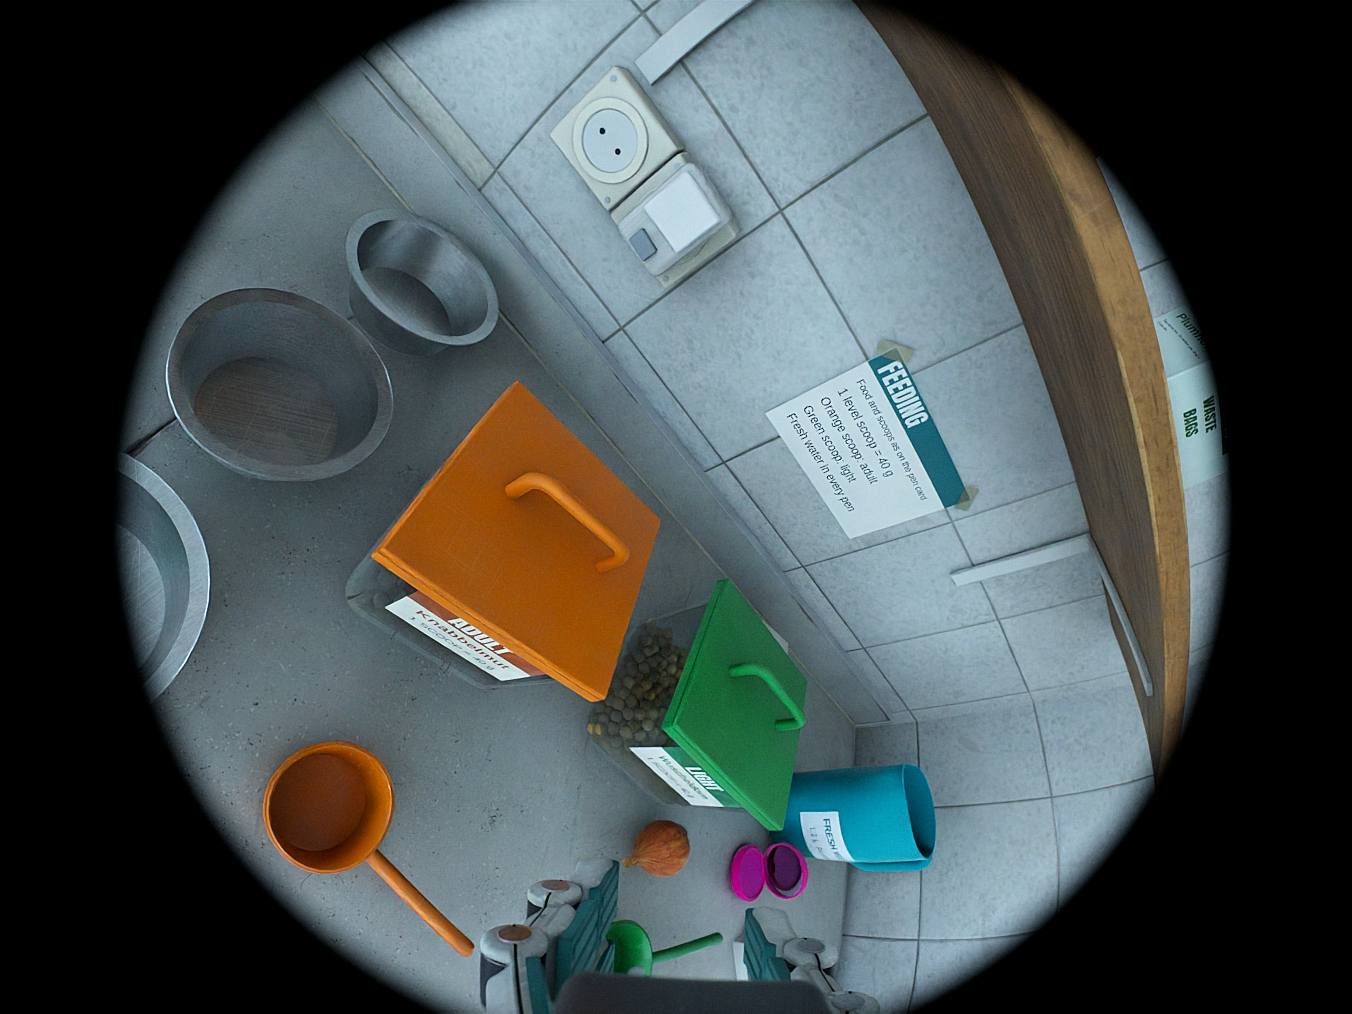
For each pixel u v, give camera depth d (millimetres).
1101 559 480
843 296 440
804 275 438
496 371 496
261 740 250
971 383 456
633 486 607
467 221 467
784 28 317
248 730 247
